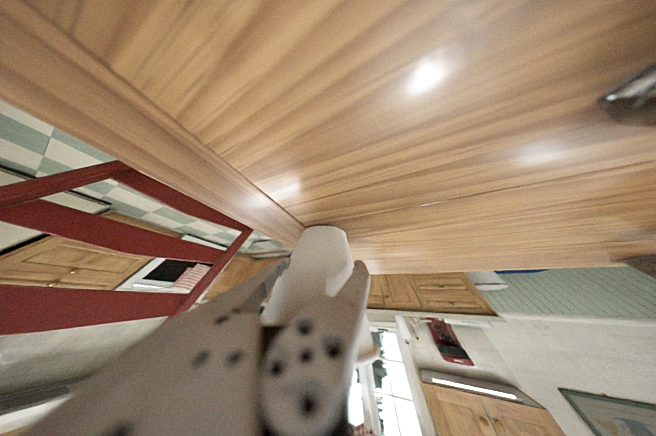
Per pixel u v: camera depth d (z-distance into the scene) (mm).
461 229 138
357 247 193
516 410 767
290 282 90
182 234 1681
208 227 1523
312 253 108
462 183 87
